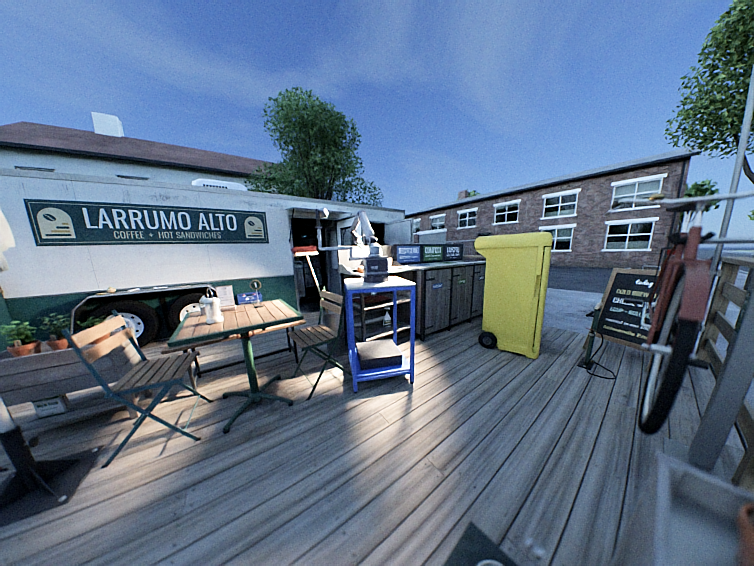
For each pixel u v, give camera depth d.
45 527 0.766
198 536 0.788
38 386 1.122
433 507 0.892
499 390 1.656
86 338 0.980
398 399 1.600
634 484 0.915
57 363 1.161
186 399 1.623
